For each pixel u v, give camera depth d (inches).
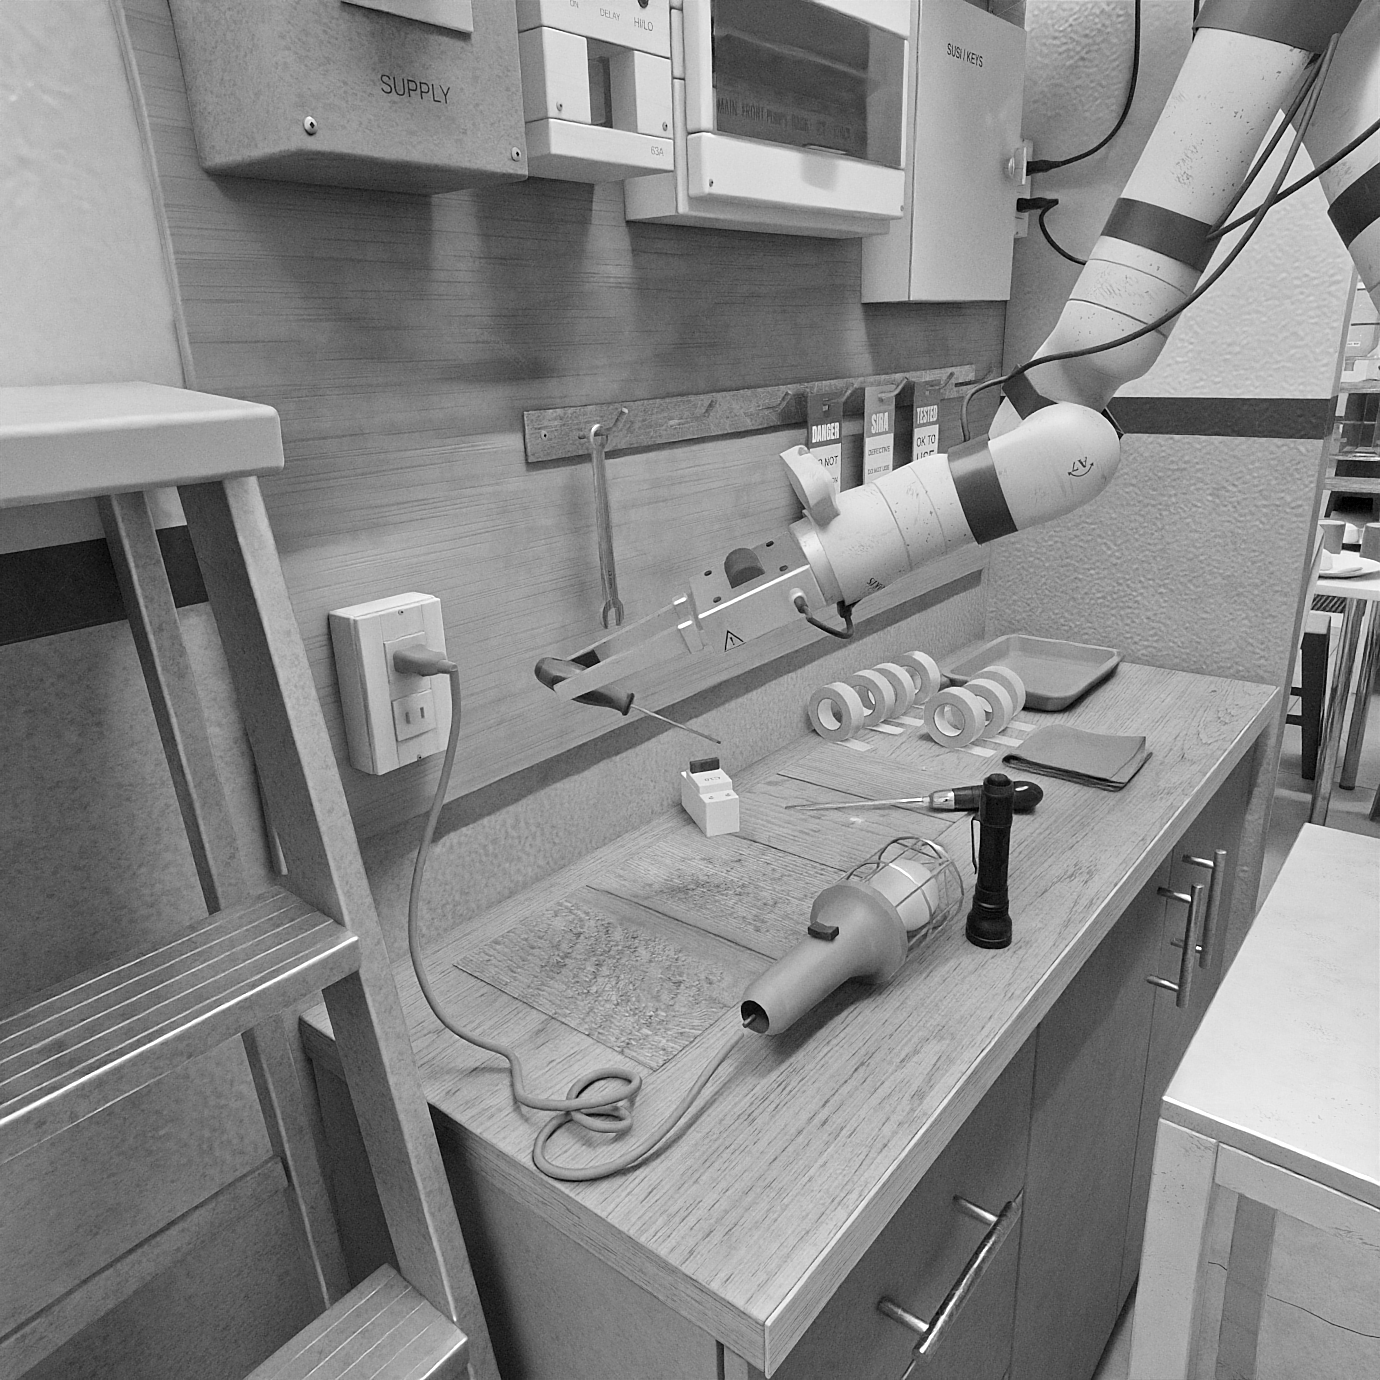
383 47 23.09
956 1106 27.38
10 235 22.16
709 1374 22.93
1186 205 25.57
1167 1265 26.14
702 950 33.41
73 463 18.52
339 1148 32.10
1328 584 98.33
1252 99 24.57
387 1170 25.79
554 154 28.08
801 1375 24.54
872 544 27.90
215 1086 29.38
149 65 23.17
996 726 49.14
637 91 29.98
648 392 37.40
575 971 32.55
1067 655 60.18
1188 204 25.55
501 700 34.43
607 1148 25.56
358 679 28.78
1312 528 54.66
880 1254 27.13
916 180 44.37
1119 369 27.08
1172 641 59.60
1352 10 23.71
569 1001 31.10
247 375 25.98
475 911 35.99
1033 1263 39.53
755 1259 22.40
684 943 33.82
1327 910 32.52
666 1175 24.69
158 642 24.09
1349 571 100.63
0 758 23.68
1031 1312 40.57
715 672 43.61
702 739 44.63
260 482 26.72
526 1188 25.41
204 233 24.61
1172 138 25.45
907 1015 30.09
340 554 28.85
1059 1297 43.83
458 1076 28.21
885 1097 26.95
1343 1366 57.34
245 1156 30.55
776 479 44.61
